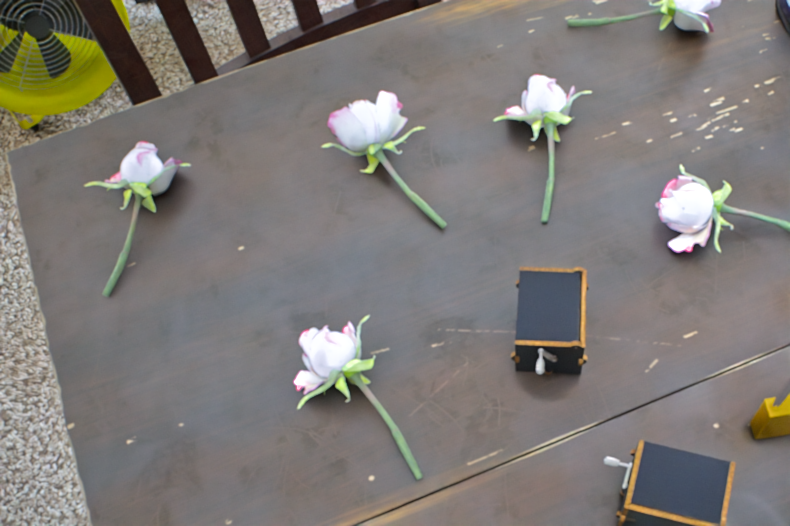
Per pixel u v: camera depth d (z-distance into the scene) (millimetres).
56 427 1596
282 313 619
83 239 651
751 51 711
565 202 652
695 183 615
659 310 613
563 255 633
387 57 717
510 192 657
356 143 650
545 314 567
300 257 638
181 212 658
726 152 669
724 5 734
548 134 657
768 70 703
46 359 1655
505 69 708
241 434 583
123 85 870
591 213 648
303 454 576
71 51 1868
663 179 659
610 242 637
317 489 566
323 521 557
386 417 571
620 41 718
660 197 652
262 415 588
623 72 704
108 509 564
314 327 614
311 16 971
